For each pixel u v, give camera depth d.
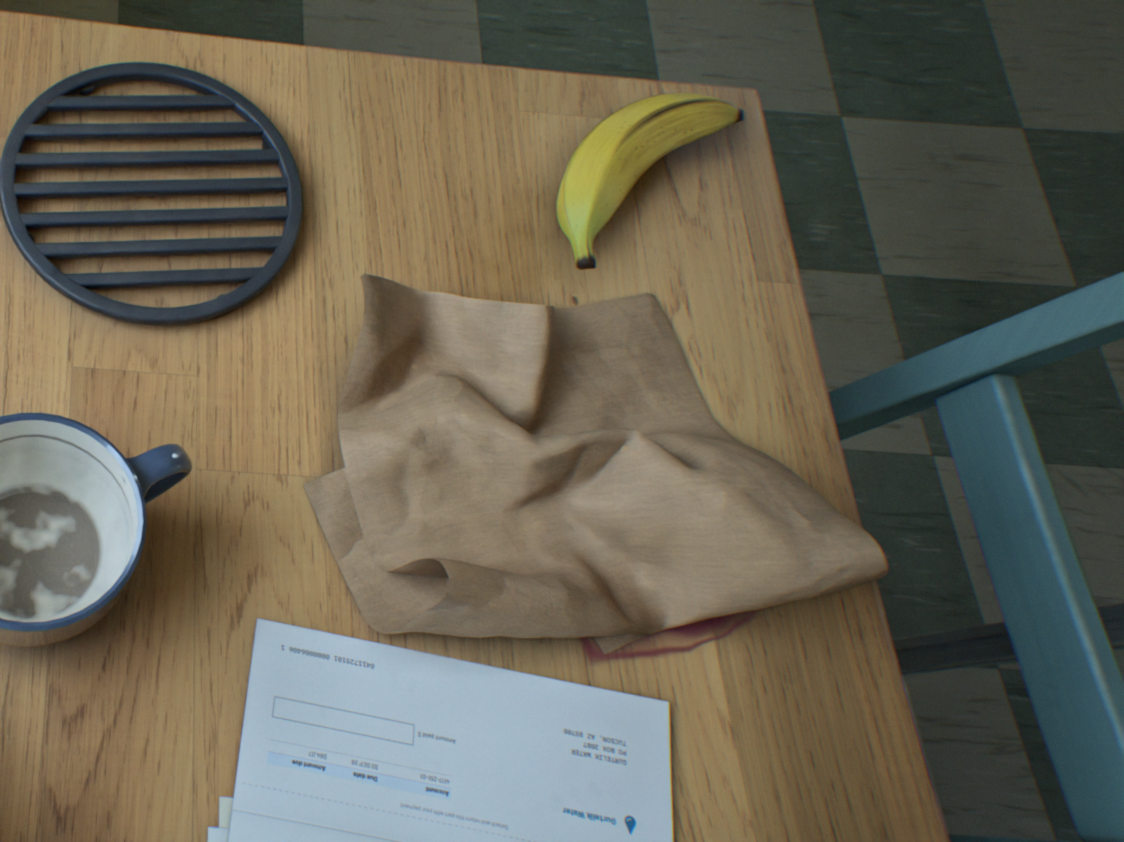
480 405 0.526
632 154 0.599
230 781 0.475
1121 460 1.515
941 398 0.717
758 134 0.661
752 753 0.512
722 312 0.607
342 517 0.524
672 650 0.525
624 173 0.595
